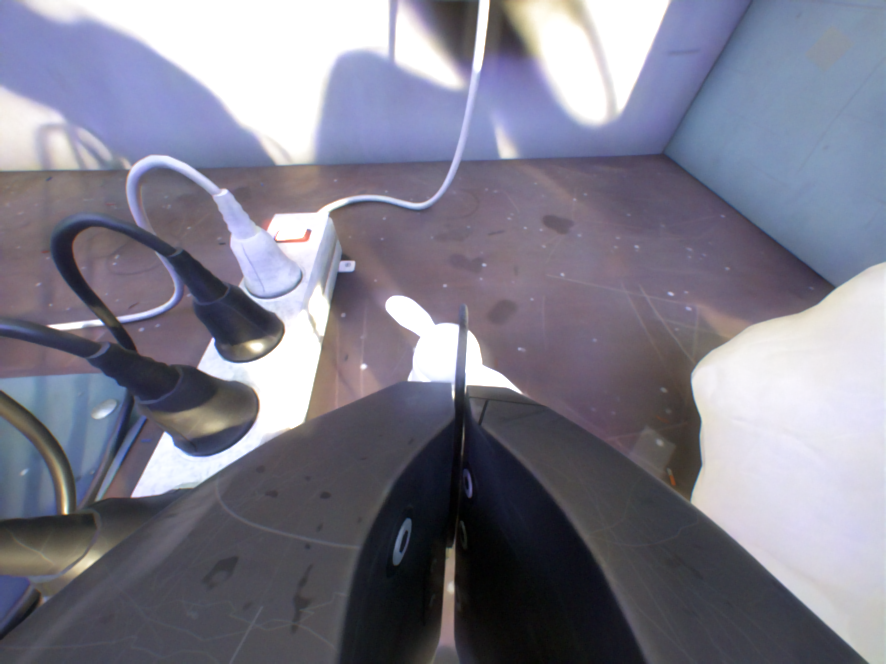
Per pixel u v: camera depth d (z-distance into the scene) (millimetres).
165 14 301
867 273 100
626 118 400
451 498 83
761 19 308
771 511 101
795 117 284
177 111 365
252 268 186
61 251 121
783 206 295
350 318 244
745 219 329
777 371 104
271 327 174
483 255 293
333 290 259
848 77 249
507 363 216
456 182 386
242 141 395
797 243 286
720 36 340
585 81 365
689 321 240
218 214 341
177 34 312
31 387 204
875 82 235
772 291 261
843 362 90
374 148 411
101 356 96
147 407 113
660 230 318
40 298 259
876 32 234
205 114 369
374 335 233
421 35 323
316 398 200
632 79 366
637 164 415
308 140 398
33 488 166
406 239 310
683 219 330
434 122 390
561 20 320
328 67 340
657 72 362
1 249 301
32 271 281
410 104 372
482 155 427
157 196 366
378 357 220
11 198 362
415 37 324
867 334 88
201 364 169
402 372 212
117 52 321
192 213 342
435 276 275
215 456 138
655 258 289
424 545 51
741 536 109
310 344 203
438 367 96
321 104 367
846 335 91
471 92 234
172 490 124
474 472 56
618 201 355
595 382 207
